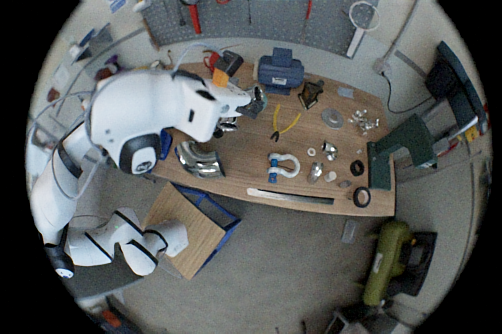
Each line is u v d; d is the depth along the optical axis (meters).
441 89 0.234
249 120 0.621
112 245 0.223
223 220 1.306
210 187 0.528
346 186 0.486
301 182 0.533
